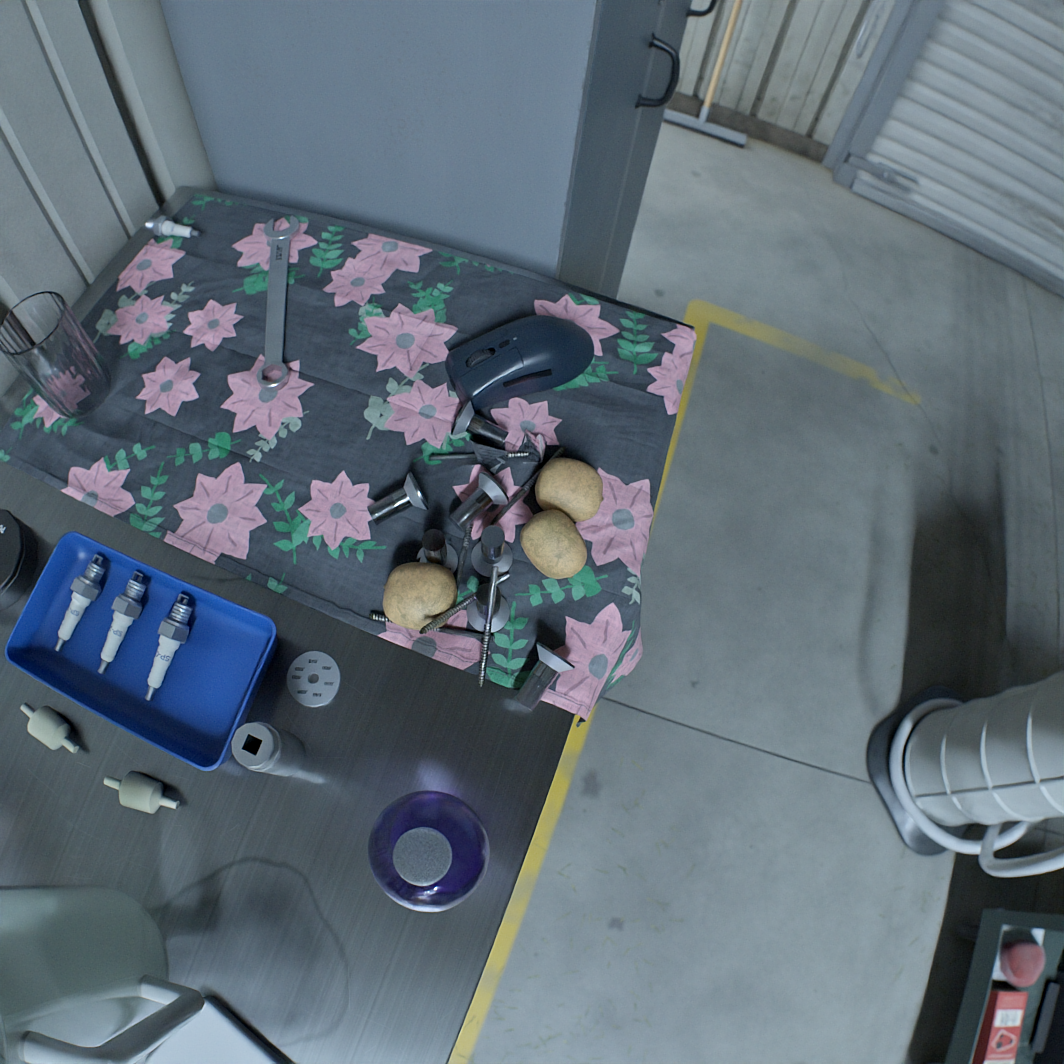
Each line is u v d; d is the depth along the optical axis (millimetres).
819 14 1685
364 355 536
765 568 1435
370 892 368
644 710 1279
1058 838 1196
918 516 1535
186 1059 296
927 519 1534
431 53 465
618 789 1208
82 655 406
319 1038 323
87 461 472
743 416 1608
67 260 517
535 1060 972
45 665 397
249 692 387
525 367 502
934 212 2061
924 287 1929
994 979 941
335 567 456
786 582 1424
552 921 1091
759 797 1218
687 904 1120
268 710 410
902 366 1753
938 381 1746
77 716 390
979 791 980
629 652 516
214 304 549
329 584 450
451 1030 334
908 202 2062
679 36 933
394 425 509
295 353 532
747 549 1451
